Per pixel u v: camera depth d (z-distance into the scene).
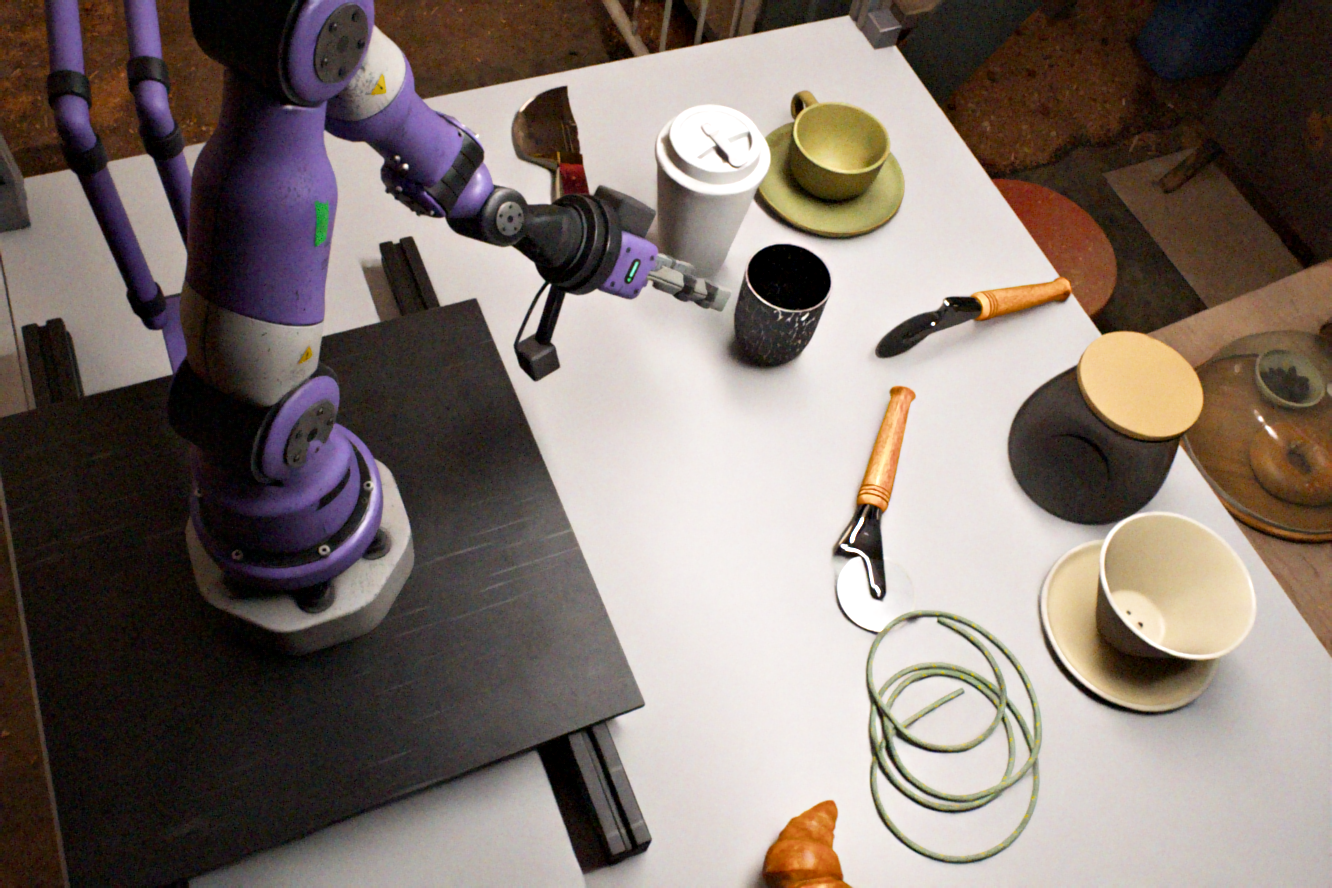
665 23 1.922
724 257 1.056
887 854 0.818
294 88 0.507
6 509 0.876
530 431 0.918
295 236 0.559
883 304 1.075
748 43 1.238
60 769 0.748
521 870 0.784
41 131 1.965
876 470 0.951
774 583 0.916
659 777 0.827
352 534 0.747
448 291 1.024
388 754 0.777
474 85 2.140
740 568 0.919
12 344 0.950
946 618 0.917
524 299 1.030
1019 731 0.876
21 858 1.389
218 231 0.551
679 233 1.008
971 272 1.108
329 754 0.772
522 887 0.779
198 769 0.758
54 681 0.776
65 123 0.660
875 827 0.827
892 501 0.967
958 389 1.034
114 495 0.849
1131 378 0.893
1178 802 0.862
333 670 0.801
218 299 0.574
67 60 0.673
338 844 0.779
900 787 0.839
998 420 1.022
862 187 1.090
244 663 0.797
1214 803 0.865
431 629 0.825
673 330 1.031
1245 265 2.129
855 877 0.807
